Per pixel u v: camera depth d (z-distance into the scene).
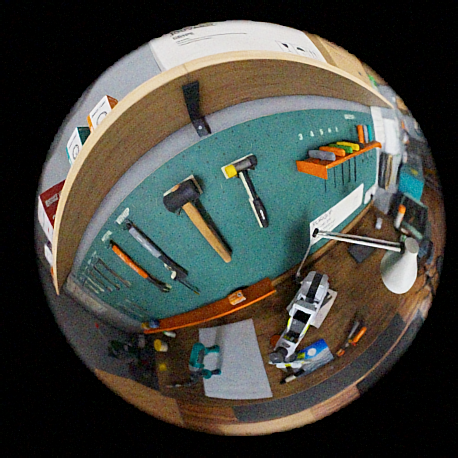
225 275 0.558
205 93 0.128
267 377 0.318
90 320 0.422
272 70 0.089
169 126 0.194
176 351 0.553
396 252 0.153
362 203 0.649
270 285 0.619
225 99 0.188
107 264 0.343
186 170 0.301
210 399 0.228
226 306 0.620
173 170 0.289
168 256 0.421
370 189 0.592
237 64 0.066
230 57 0.051
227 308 0.609
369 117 0.281
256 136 0.300
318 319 0.458
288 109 0.282
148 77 0.105
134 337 0.769
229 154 0.311
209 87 0.112
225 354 0.493
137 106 0.066
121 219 0.295
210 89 0.120
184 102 0.127
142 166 0.268
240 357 0.458
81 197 0.107
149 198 0.303
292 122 0.292
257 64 0.070
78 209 0.119
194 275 0.506
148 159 0.265
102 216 0.276
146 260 0.400
